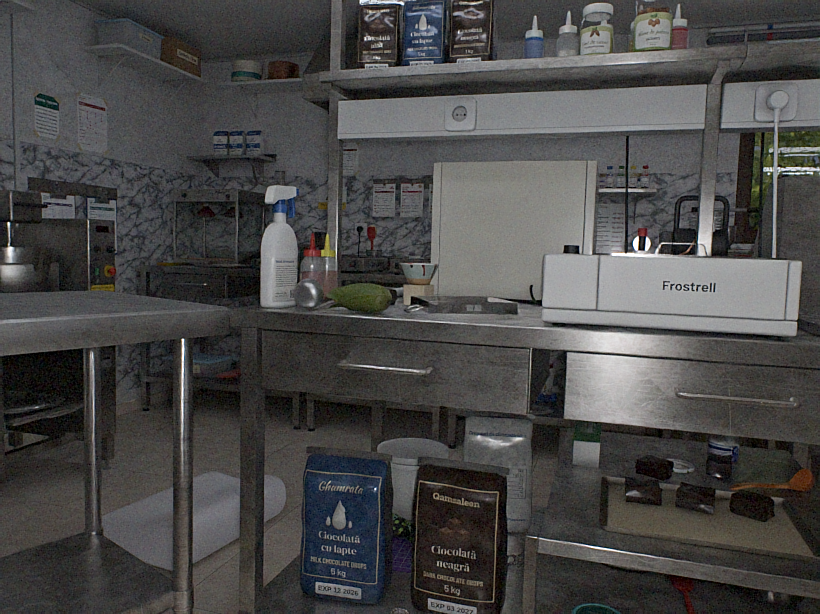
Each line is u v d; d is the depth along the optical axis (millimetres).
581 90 1522
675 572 1165
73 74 3410
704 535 1260
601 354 1159
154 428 3600
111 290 2871
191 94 4350
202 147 4494
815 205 1486
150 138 3992
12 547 2165
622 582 1610
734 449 1713
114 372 2914
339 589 1481
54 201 3290
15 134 3084
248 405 1398
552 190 1661
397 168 4083
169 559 2017
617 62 1384
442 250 1760
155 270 3837
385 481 1469
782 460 1758
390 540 1520
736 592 1577
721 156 3522
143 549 2066
